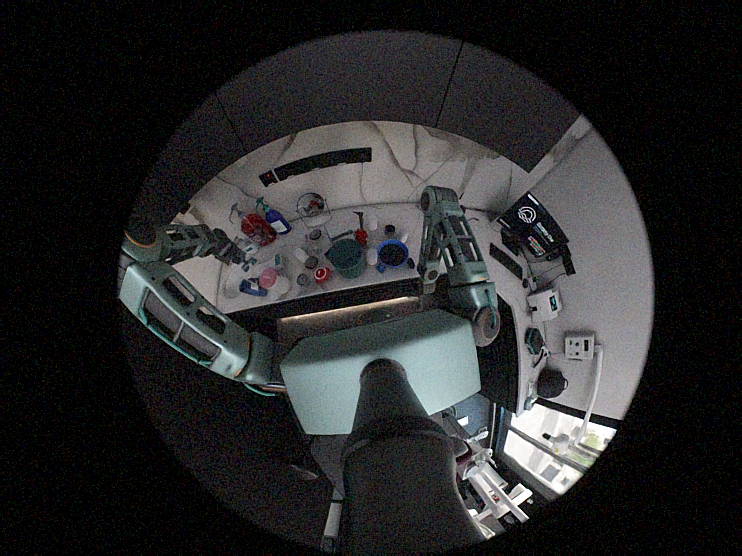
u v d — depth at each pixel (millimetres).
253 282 518
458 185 693
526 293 792
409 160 513
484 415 1340
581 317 366
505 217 696
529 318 743
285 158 331
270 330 1216
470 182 653
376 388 94
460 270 261
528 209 512
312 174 481
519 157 193
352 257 544
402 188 718
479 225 885
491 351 1049
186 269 281
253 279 567
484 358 1116
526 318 739
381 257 725
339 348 178
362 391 103
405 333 192
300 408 138
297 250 601
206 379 296
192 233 89
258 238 593
